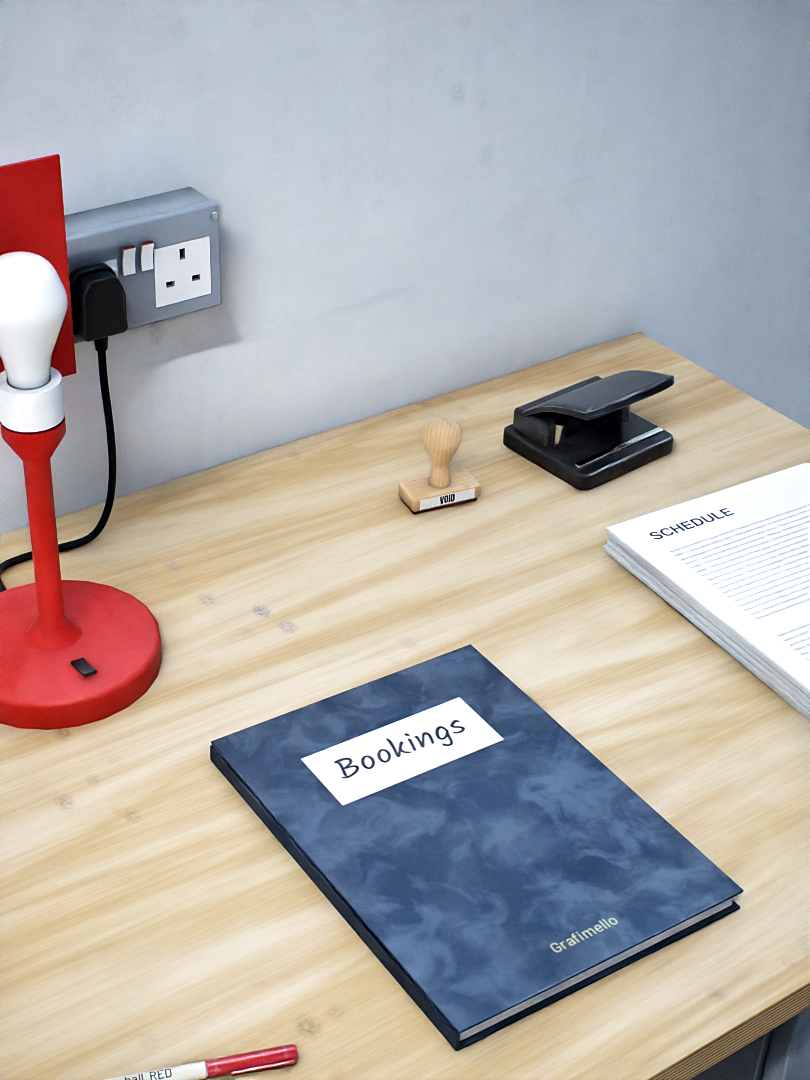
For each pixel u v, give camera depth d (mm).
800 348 1897
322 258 1457
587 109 1550
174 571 1358
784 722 1225
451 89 1451
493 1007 982
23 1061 960
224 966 1023
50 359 1121
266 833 1117
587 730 1212
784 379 1906
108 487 1363
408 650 1282
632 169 1618
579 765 1156
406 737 1175
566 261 1625
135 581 1345
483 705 1206
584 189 1595
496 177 1526
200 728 1202
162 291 1328
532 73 1494
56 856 1094
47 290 1081
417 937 1025
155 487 1458
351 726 1183
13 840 1105
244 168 1369
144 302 1324
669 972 1028
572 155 1566
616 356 1678
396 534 1410
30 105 1238
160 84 1291
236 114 1341
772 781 1172
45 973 1014
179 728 1201
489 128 1495
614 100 1564
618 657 1282
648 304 1720
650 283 1707
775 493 1433
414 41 1406
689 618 1316
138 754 1177
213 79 1315
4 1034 975
